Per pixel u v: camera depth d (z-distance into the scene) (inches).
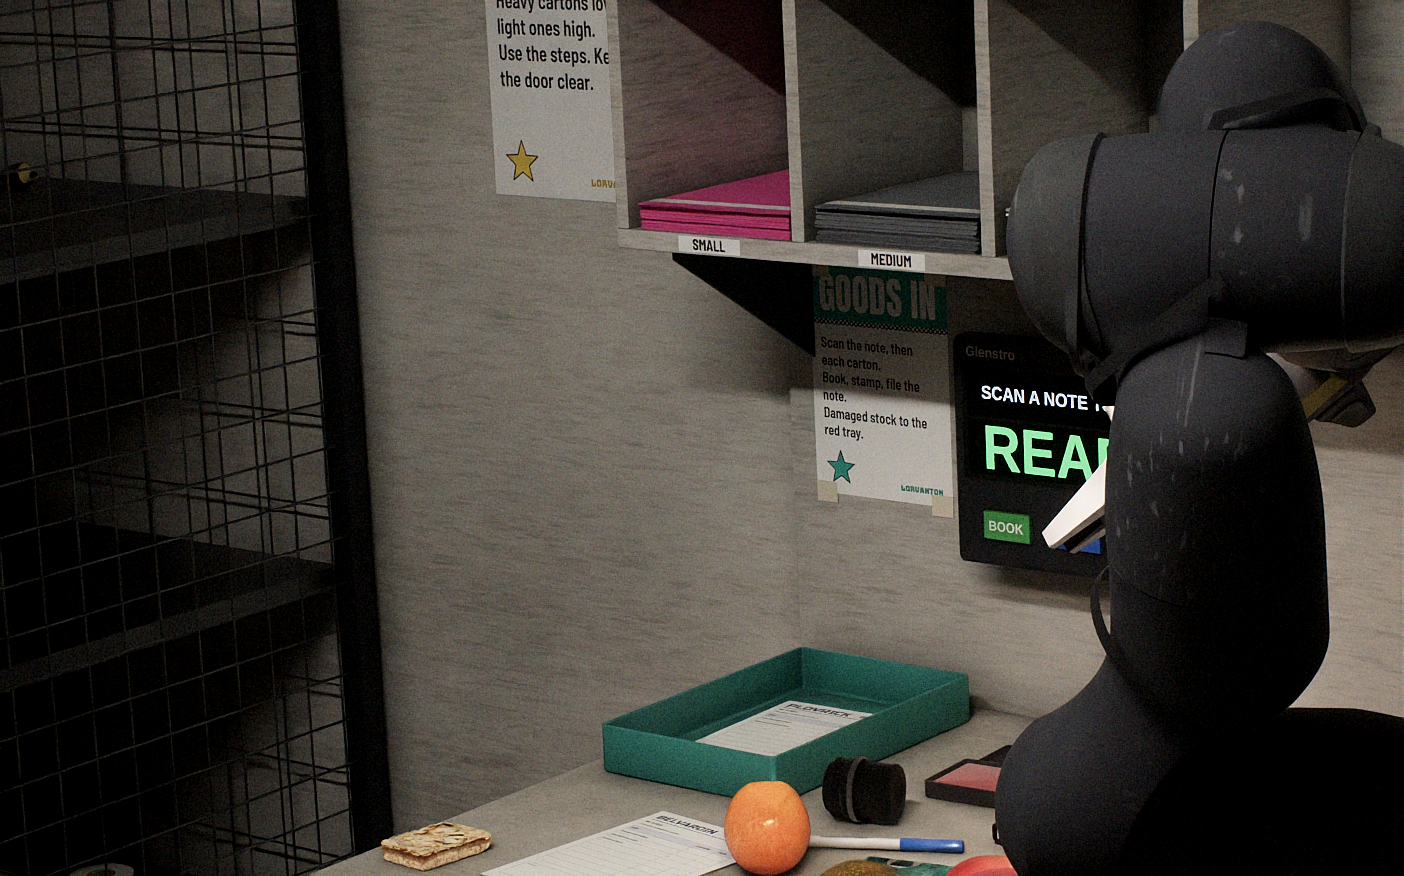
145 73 156.89
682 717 130.47
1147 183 69.01
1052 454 125.13
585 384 143.61
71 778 169.50
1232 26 72.52
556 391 144.70
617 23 125.27
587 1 139.67
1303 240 67.96
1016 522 126.53
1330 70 72.18
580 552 145.53
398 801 155.27
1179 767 72.28
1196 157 69.08
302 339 153.67
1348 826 73.10
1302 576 69.66
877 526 134.28
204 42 152.61
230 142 154.24
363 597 152.52
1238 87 71.55
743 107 131.13
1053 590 129.62
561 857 118.11
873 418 133.40
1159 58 122.53
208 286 144.55
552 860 117.86
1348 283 67.88
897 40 124.82
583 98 140.75
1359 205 67.81
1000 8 115.71
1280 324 68.78
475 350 147.18
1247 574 68.88
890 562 134.20
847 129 123.05
